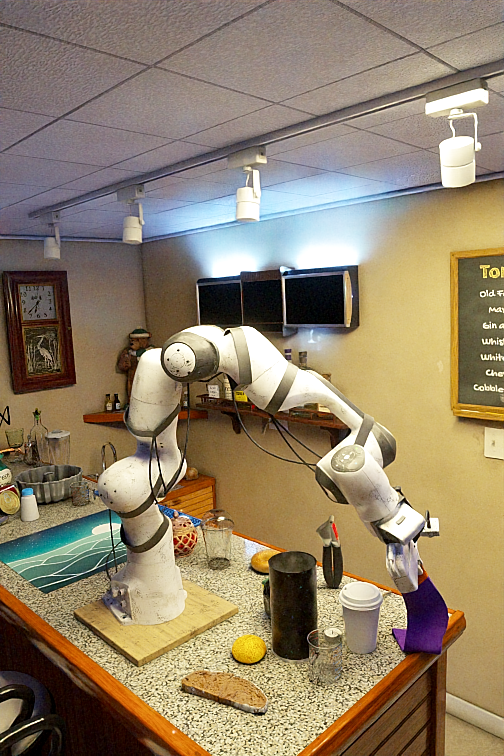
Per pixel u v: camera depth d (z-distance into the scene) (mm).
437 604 1174
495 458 2123
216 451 3283
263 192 2169
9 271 2926
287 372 1142
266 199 2329
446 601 2346
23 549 1772
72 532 1893
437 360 2241
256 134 1397
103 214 2492
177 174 1791
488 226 2031
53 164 1580
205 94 1104
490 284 2044
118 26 809
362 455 1053
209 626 1294
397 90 1128
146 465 1260
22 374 3012
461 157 1061
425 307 2248
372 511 1069
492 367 2079
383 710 1068
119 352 3493
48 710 1431
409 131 1429
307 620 1150
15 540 1845
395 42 906
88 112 1168
